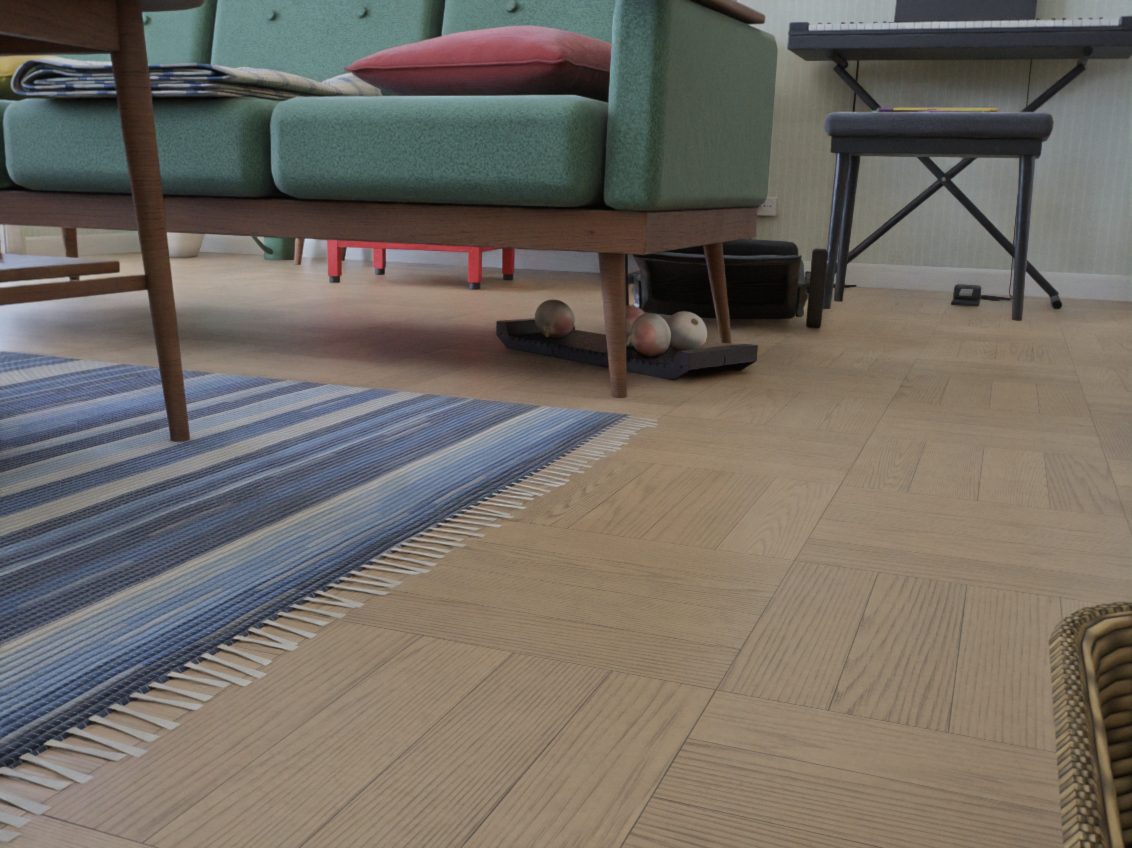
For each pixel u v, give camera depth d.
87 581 0.846
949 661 0.750
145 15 2.443
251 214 1.806
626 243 1.586
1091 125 3.378
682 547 0.974
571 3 2.099
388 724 0.644
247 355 1.965
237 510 1.034
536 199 1.596
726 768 0.604
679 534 1.010
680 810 0.562
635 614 0.819
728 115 1.865
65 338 2.114
